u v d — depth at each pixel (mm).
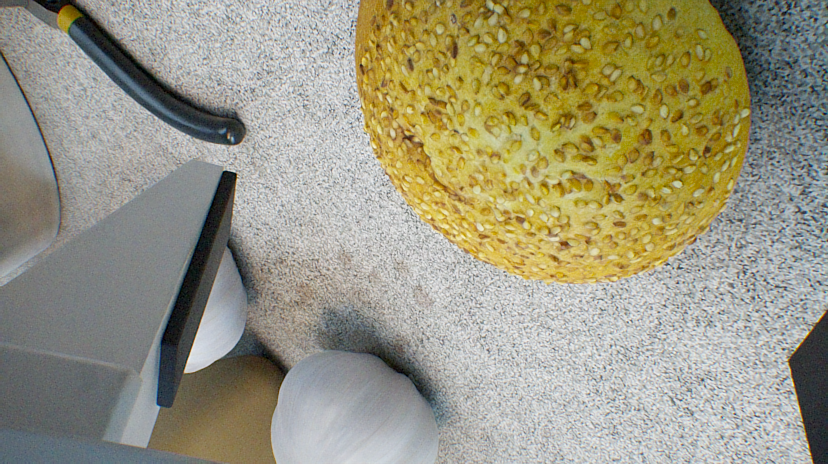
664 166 155
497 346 259
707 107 152
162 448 321
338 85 240
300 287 311
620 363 230
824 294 182
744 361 204
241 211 308
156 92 290
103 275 120
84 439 86
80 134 352
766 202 179
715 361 210
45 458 83
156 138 317
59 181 389
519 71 152
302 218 286
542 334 243
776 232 181
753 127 171
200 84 281
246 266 327
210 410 331
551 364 248
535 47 150
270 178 285
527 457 280
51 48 327
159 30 278
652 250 169
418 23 162
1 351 104
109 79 314
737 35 164
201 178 139
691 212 163
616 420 244
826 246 176
